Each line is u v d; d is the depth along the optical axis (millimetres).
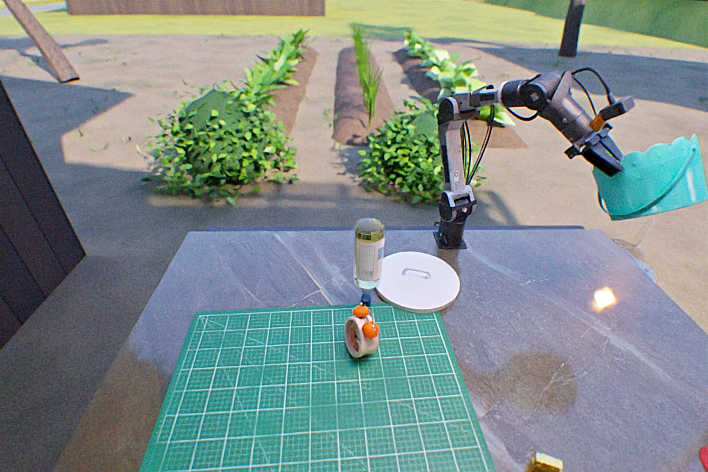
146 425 665
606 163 718
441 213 1089
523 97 766
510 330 871
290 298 942
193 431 657
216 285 974
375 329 738
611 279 1030
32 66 6629
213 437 650
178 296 937
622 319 906
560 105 719
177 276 999
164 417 676
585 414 702
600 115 676
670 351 828
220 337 832
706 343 848
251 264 1049
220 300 930
